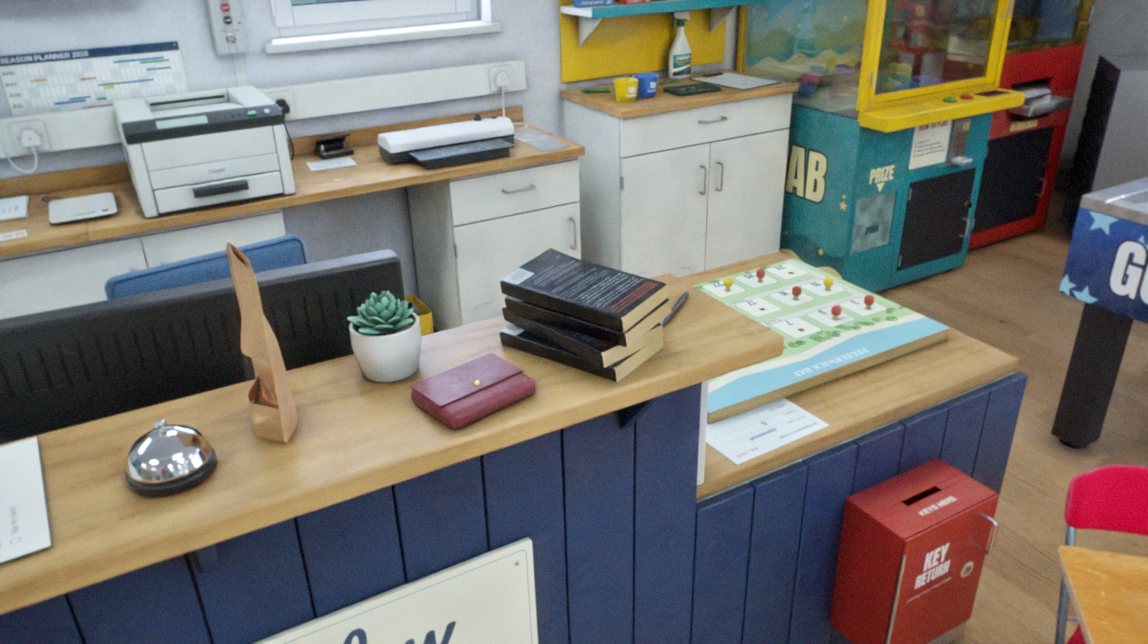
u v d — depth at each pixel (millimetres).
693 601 1424
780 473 1425
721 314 1172
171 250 2493
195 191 2419
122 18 2619
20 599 738
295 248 1987
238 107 2477
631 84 3172
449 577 1120
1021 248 4201
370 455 889
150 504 823
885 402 1559
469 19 3272
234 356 1090
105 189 2696
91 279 2416
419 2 3133
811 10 3896
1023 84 3962
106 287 1771
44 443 924
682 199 3387
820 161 3505
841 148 3389
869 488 1559
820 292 1938
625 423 1172
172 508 817
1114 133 3908
